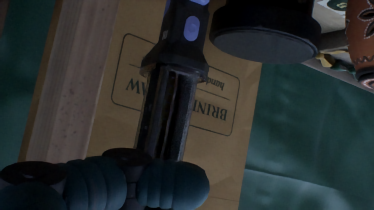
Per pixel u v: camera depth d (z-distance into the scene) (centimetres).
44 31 73.7
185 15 38.0
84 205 11.4
